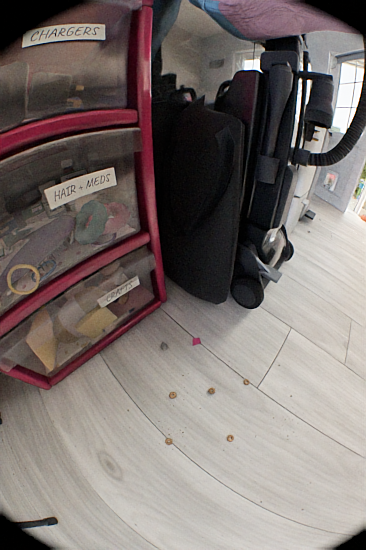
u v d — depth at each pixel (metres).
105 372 0.296
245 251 0.361
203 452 0.201
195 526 0.091
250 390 0.283
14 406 0.186
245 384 0.290
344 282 0.515
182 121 0.261
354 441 0.158
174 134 0.289
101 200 0.305
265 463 0.176
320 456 0.161
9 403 0.185
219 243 0.317
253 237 0.378
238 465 0.180
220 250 0.321
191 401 0.270
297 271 0.544
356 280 0.528
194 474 0.170
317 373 0.293
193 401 0.270
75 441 0.183
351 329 0.367
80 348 0.294
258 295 0.365
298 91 0.138
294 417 0.233
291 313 0.416
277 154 0.243
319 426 0.208
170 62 0.165
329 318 0.400
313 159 0.248
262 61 0.119
